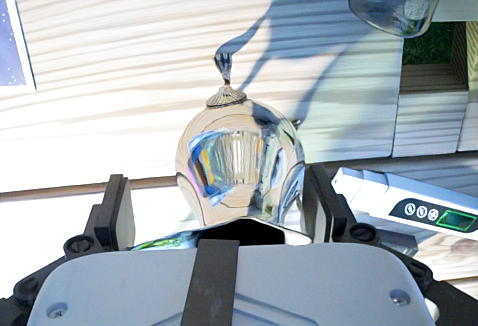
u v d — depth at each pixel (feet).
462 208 0.876
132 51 0.775
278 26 0.710
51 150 0.958
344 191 0.898
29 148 0.960
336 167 0.916
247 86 0.799
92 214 0.580
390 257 0.361
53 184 1.029
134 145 0.925
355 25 0.686
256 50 0.747
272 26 0.712
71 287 0.372
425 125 0.802
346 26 0.690
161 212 1.055
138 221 1.086
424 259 1.076
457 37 0.740
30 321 0.352
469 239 1.005
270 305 0.329
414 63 3.054
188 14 0.715
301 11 0.685
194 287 0.342
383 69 0.734
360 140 0.848
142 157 0.945
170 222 1.076
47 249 1.207
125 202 0.586
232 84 0.800
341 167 0.913
